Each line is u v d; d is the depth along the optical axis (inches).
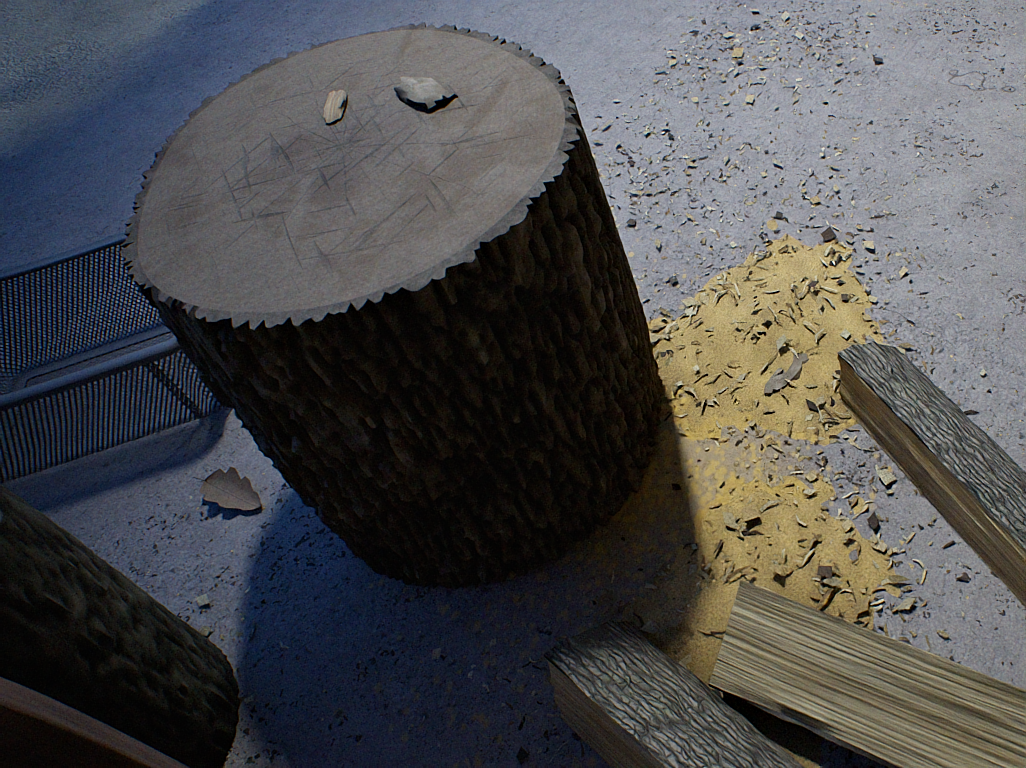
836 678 29.48
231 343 24.85
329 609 36.37
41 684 25.30
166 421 44.06
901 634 33.00
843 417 39.52
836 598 34.08
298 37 69.09
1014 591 33.43
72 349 48.32
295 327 24.01
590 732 30.95
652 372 38.79
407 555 34.76
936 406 35.81
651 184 51.81
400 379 26.64
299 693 34.16
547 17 65.92
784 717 30.24
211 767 32.19
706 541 36.22
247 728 33.44
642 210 50.46
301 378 26.20
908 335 42.26
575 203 28.15
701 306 44.87
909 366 38.07
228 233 26.93
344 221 26.57
